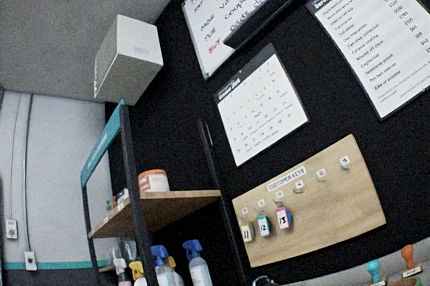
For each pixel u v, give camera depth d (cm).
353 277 54.6
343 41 62.6
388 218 51.7
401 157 50.7
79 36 142.0
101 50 138.1
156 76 142.0
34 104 166.5
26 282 110.3
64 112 183.1
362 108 59.3
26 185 139.6
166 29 139.7
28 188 139.8
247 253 82.1
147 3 138.3
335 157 62.9
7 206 123.6
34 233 129.7
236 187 90.5
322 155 65.8
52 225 141.2
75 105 192.6
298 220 69.5
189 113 114.7
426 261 40.3
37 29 121.3
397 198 50.6
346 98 62.8
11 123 147.0
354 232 56.8
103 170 185.4
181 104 120.1
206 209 101.4
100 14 133.4
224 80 99.1
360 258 55.6
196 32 114.4
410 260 38.7
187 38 121.7
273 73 80.9
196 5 117.0
